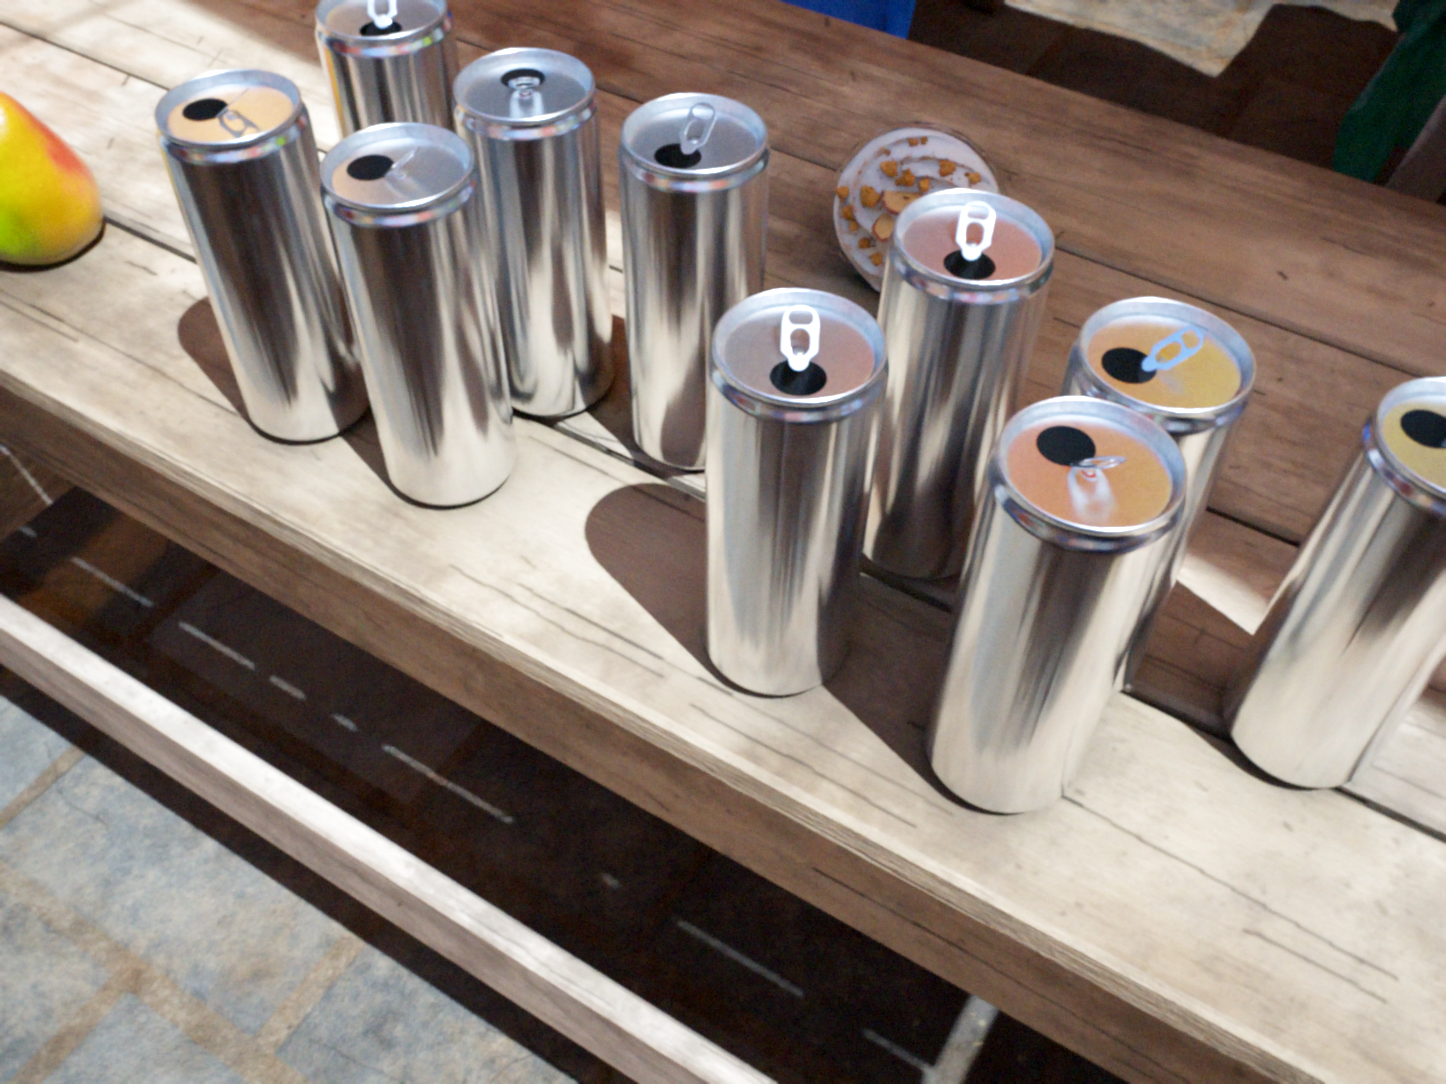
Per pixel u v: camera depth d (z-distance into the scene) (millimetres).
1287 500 589
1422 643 415
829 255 704
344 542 562
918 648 530
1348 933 451
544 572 553
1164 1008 443
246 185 495
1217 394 406
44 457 730
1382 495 389
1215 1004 434
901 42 861
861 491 436
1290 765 475
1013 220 465
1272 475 599
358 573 565
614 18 876
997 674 419
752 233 504
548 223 529
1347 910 457
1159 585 457
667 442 575
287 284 532
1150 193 750
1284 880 464
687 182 477
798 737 501
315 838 930
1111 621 392
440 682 634
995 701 428
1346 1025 429
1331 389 639
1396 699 439
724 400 407
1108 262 709
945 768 473
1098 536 364
